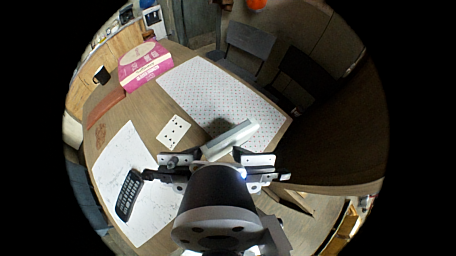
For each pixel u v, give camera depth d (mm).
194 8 915
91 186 591
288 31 471
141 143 254
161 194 215
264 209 848
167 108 301
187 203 51
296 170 430
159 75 351
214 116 299
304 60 487
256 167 116
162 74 354
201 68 371
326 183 198
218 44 953
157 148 256
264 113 318
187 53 413
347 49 251
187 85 334
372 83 136
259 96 341
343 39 225
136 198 190
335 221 737
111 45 581
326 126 426
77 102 504
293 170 452
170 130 275
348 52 259
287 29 463
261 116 313
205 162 97
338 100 427
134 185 195
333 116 408
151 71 315
